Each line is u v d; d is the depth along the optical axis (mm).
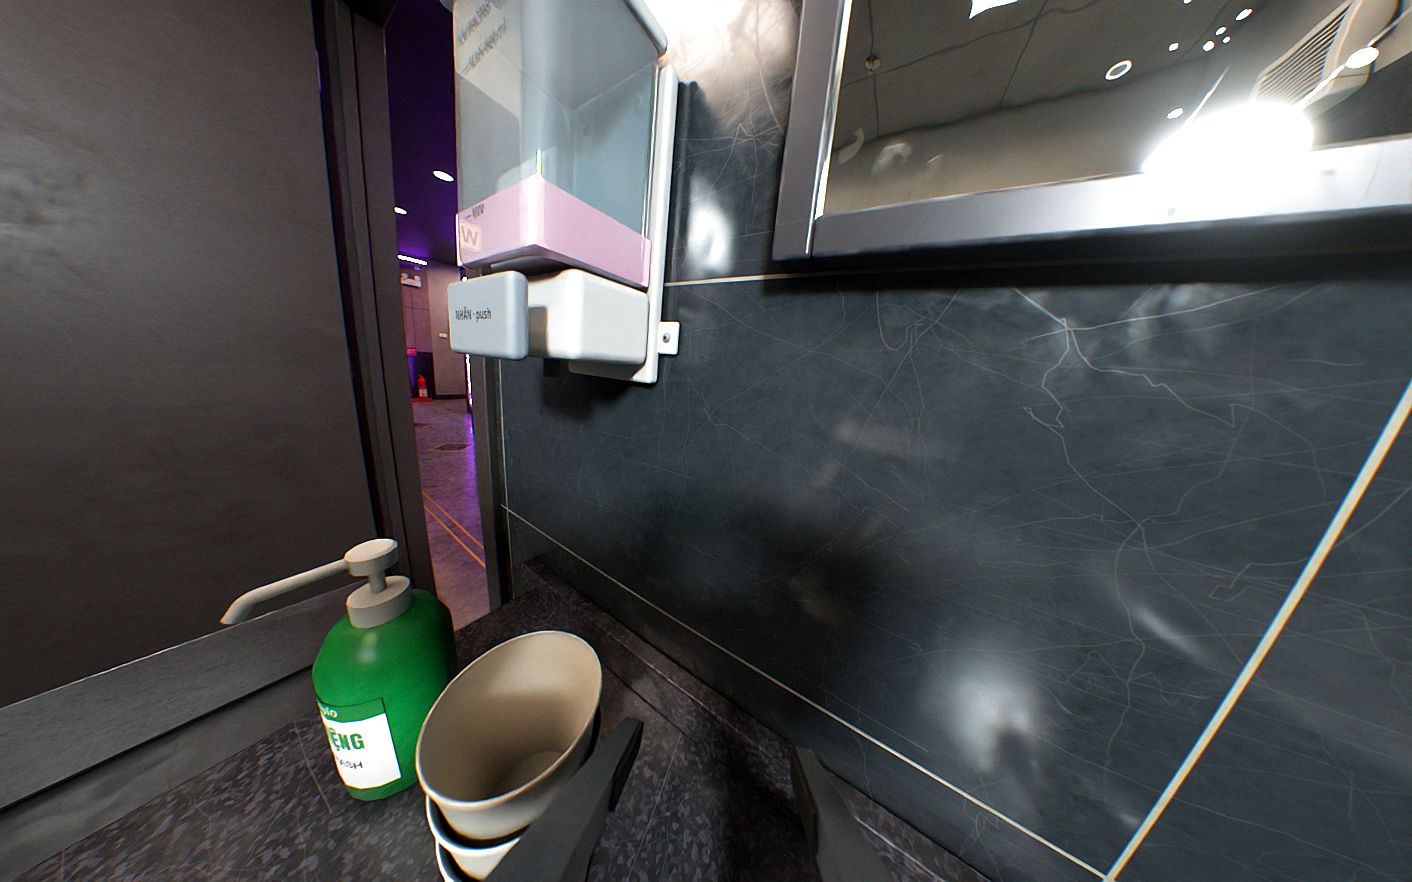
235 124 644
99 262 553
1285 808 103
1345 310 87
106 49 517
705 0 184
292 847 171
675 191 214
